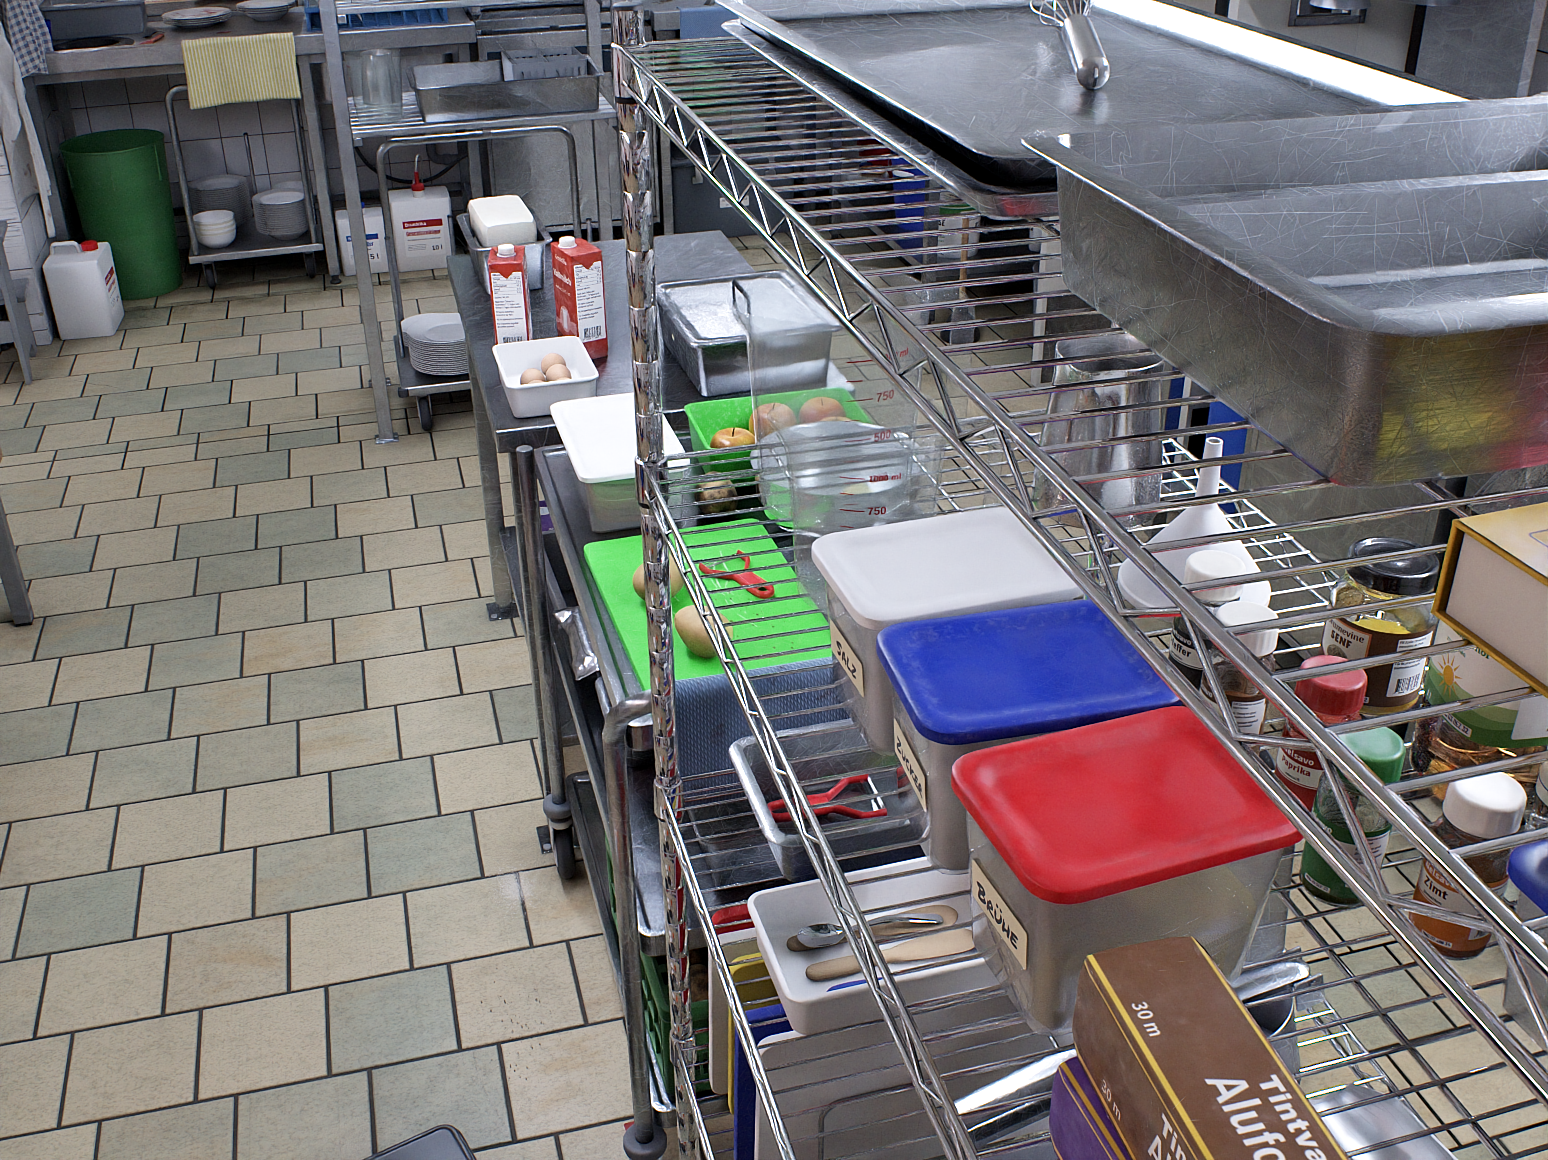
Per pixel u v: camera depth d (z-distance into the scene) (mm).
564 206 5772
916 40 1080
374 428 4525
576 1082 2342
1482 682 874
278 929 2644
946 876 1384
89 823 2902
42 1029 2436
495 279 2543
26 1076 2348
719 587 1955
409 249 5777
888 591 944
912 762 873
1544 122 712
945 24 1137
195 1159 2212
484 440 3352
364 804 2952
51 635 3510
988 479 568
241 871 2780
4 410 4687
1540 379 483
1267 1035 1197
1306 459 505
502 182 5665
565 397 2439
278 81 5268
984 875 778
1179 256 558
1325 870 839
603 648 1839
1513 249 676
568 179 5727
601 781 2123
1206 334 552
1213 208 632
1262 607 937
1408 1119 1124
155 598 3656
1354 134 687
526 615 2594
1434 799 2929
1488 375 476
